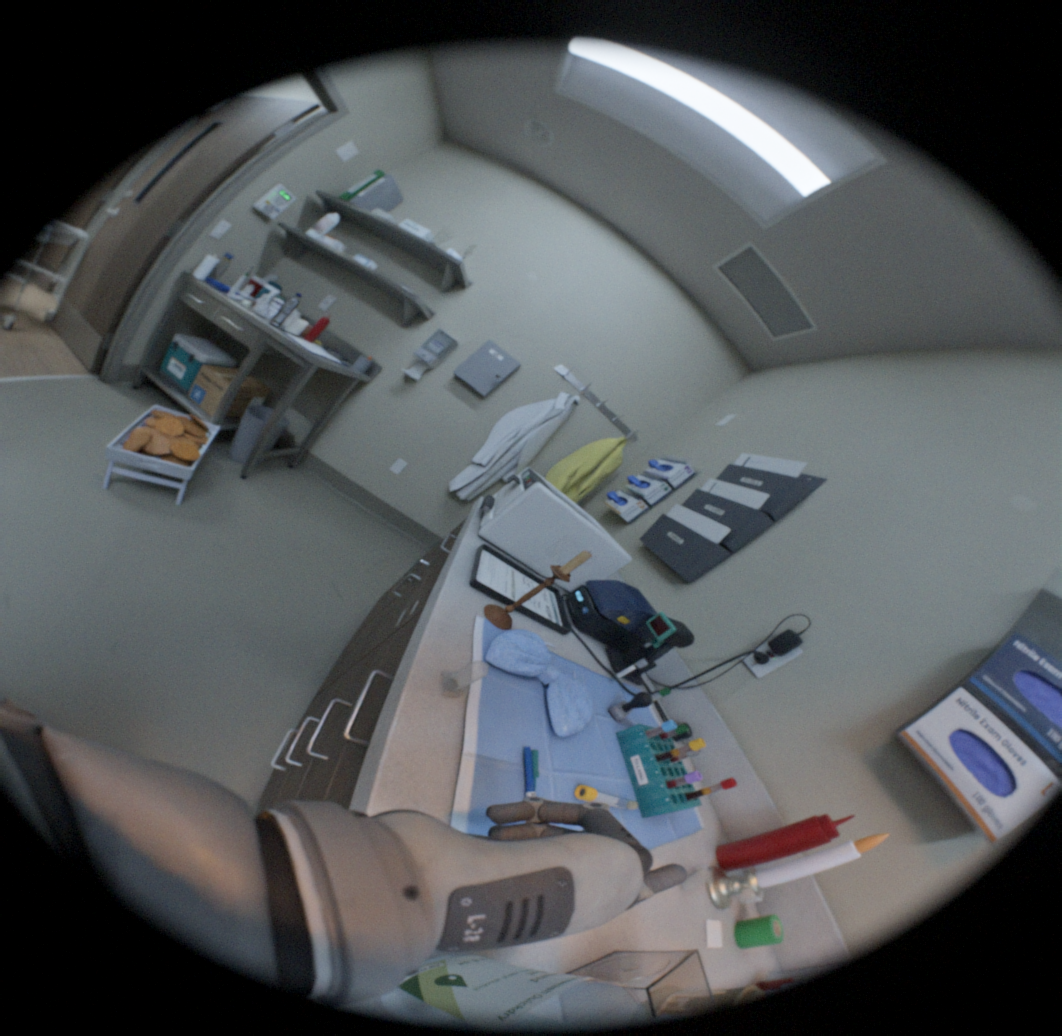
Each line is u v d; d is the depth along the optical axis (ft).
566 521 2.053
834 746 0.856
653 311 4.191
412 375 4.366
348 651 2.423
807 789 0.767
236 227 1.547
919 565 1.081
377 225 2.563
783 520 2.223
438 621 1.066
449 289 3.805
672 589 2.673
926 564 1.042
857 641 1.170
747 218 1.666
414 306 3.692
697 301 4.036
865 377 2.222
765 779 0.968
